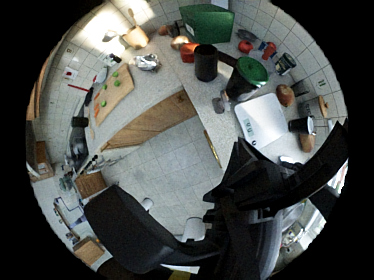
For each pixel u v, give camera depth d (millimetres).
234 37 243
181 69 306
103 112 368
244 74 137
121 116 366
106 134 394
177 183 1301
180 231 1372
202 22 144
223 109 290
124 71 334
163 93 324
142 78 338
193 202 1276
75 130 532
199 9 90
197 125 1209
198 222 1159
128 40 240
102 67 372
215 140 301
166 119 758
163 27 248
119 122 370
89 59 219
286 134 243
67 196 568
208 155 1204
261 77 130
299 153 224
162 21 246
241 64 136
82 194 865
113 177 1579
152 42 323
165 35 307
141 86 340
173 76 314
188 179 1268
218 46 269
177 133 1260
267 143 250
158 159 1331
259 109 250
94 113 391
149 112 499
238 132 286
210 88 293
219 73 283
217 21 134
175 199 1326
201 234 914
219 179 1191
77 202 735
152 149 1340
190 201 1284
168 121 838
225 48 264
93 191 1183
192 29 205
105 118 392
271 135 245
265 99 241
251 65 131
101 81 371
